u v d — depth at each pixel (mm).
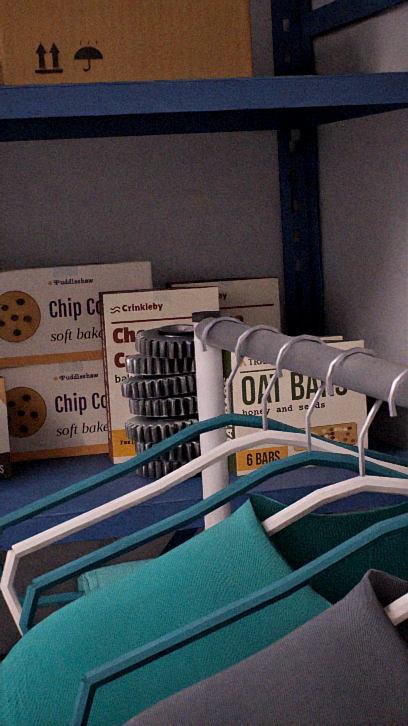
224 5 1432
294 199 1806
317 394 1011
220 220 1800
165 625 868
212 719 669
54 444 1619
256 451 1459
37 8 1381
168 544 1815
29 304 1595
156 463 1460
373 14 1563
